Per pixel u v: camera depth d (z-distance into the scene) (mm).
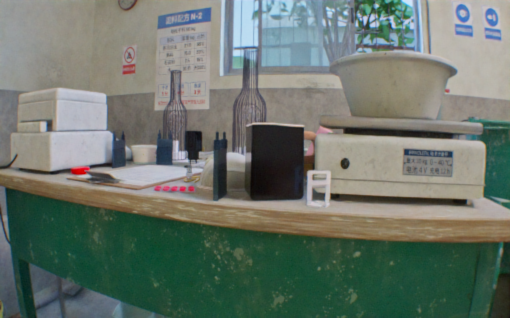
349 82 527
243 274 491
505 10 1950
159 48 2902
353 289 441
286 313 473
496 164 1380
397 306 421
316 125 2519
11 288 1466
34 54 2405
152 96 2952
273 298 478
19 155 683
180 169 813
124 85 3049
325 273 452
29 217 654
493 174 1401
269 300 480
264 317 485
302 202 480
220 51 2729
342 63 511
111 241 569
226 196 515
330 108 2478
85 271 599
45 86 2576
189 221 480
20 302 702
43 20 2458
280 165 481
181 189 541
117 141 836
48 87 2615
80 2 2915
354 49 2474
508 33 1959
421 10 2198
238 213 455
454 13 2106
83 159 752
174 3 2836
